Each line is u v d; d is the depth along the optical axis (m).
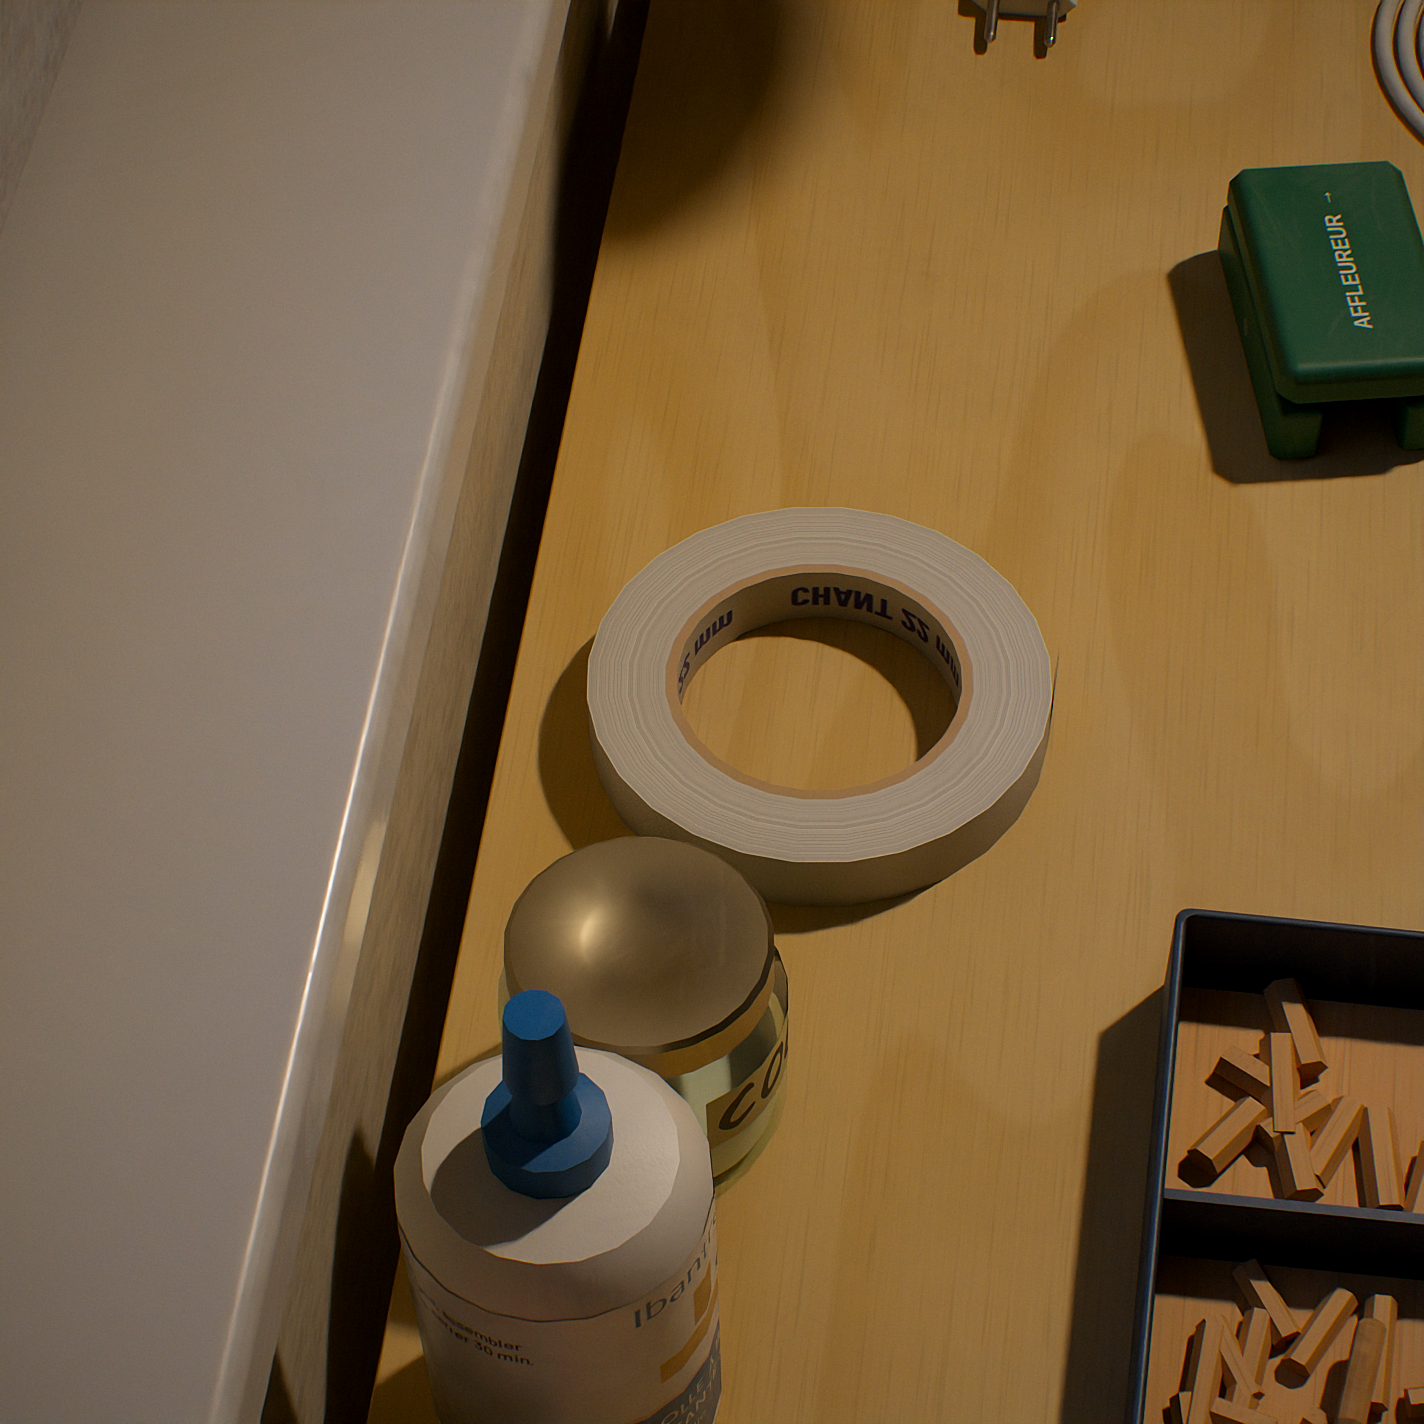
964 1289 0.880
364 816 0.704
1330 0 1.153
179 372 0.769
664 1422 0.812
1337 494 1.028
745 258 1.086
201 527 0.743
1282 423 1.020
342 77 0.823
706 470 1.037
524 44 0.829
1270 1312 0.858
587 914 0.856
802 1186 0.898
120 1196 0.650
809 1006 0.929
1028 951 0.938
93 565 0.738
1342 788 0.967
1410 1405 0.844
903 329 1.068
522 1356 0.766
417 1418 0.861
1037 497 1.029
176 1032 0.671
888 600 0.988
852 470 1.036
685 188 1.105
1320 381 1.007
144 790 0.704
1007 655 0.968
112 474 0.752
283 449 0.756
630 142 1.117
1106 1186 0.896
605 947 0.851
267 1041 0.669
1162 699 0.985
